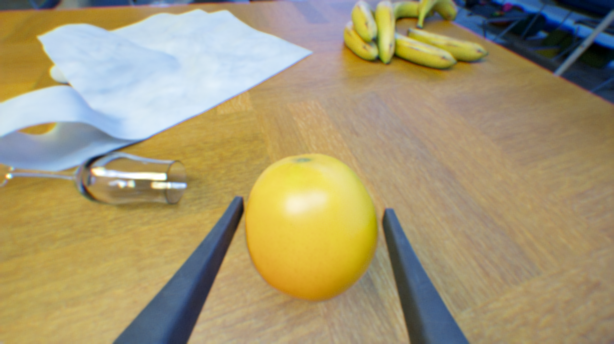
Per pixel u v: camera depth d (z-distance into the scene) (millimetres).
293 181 90
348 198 89
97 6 732
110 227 209
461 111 358
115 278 183
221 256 87
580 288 198
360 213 90
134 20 515
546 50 2326
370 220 94
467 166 283
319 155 109
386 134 313
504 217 239
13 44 415
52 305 169
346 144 296
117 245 199
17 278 179
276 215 86
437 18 642
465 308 183
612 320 183
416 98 375
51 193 228
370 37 405
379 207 239
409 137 312
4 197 222
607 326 181
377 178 263
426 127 328
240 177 253
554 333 176
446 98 380
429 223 230
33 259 189
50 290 175
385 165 277
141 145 276
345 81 397
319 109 341
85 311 168
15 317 164
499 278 199
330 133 308
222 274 189
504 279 199
